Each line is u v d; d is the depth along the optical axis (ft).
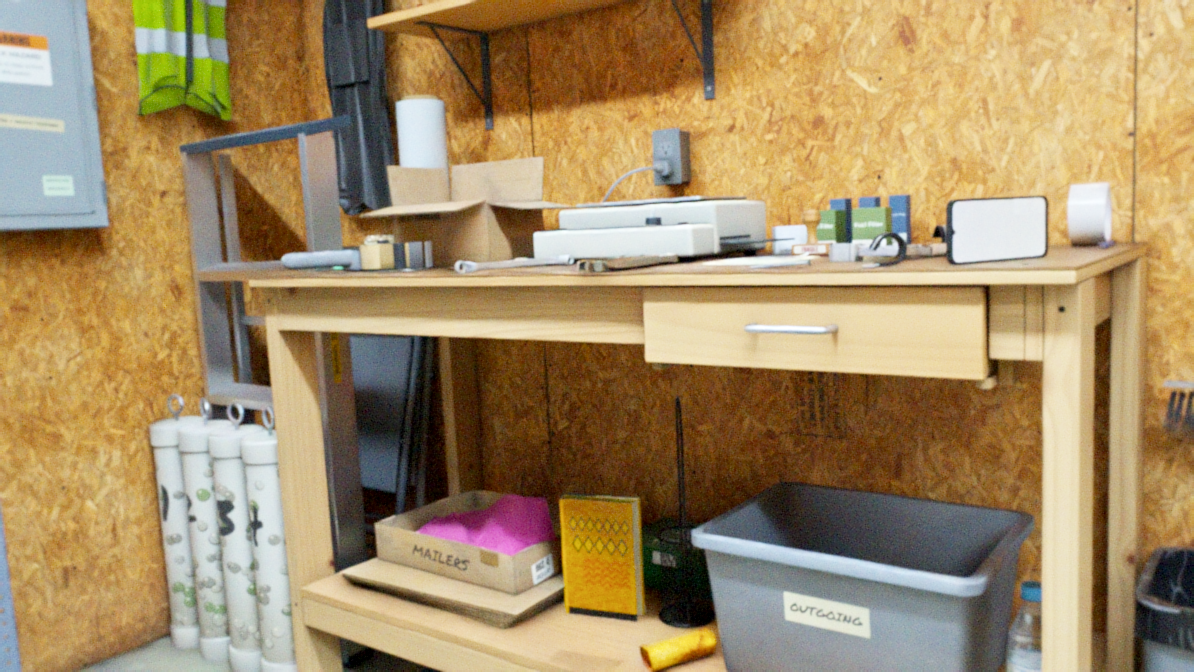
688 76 6.323
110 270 7.291
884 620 4.351
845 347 3.871
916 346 3.697
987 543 5.009
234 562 6.949
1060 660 3.571
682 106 6.377
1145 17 4.744
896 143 5.557
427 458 8.314
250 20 8.199
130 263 7.415
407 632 5.843
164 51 7.279
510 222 6.265
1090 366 3.581
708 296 4.225
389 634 5.951
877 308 3.772
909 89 5.475
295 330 6.382
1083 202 4.575
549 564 6.066
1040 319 3.469
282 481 6.441
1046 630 3.588
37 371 6.887
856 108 5.673
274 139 6.786
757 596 4.739
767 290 4.049
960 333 3.591
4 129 6.315
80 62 6.696
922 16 5.383
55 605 7.032
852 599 4.426
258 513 6.664
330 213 6.774
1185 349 4.814
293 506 6.409
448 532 6.412
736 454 6.453
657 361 4.430
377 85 7.769
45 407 6.938
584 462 7.259
